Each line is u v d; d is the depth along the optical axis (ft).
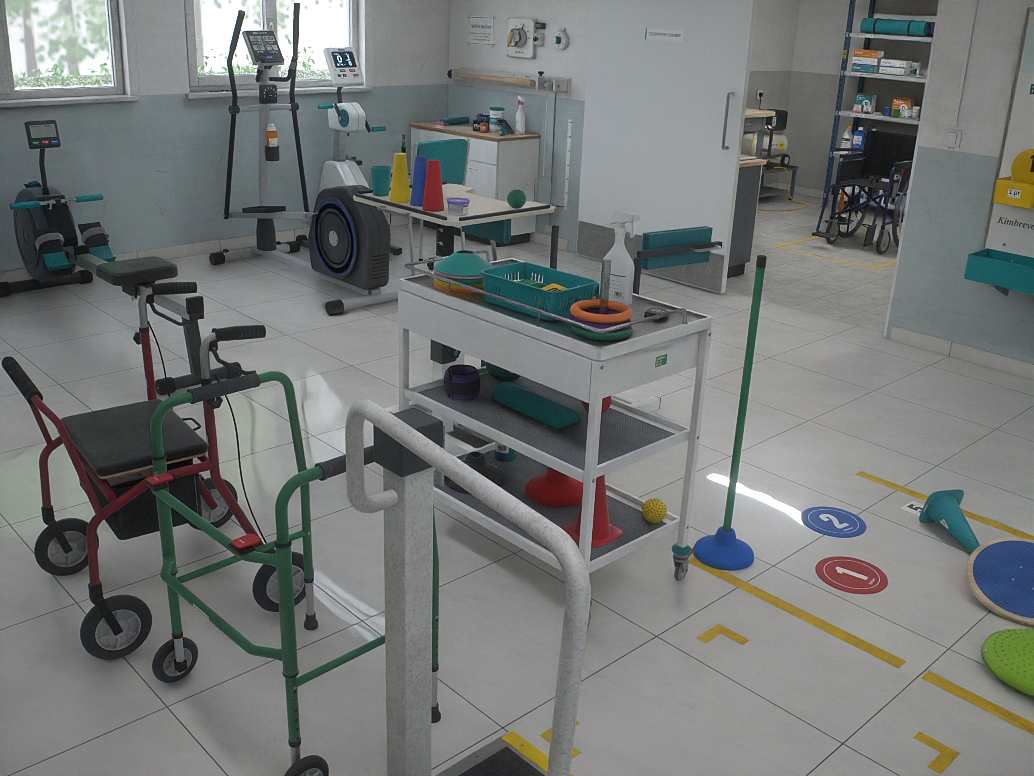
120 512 8.486
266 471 12.277
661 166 21.110
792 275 22.594
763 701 8.488
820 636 9.417
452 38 25.319
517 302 8.870
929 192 17.180
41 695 8.171
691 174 20.586
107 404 14.064
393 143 25.185
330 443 13.124
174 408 14.023
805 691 8.631
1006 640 9.121
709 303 20.130
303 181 21.337
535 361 8.817
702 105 20.010
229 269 21.241
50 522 9.560
